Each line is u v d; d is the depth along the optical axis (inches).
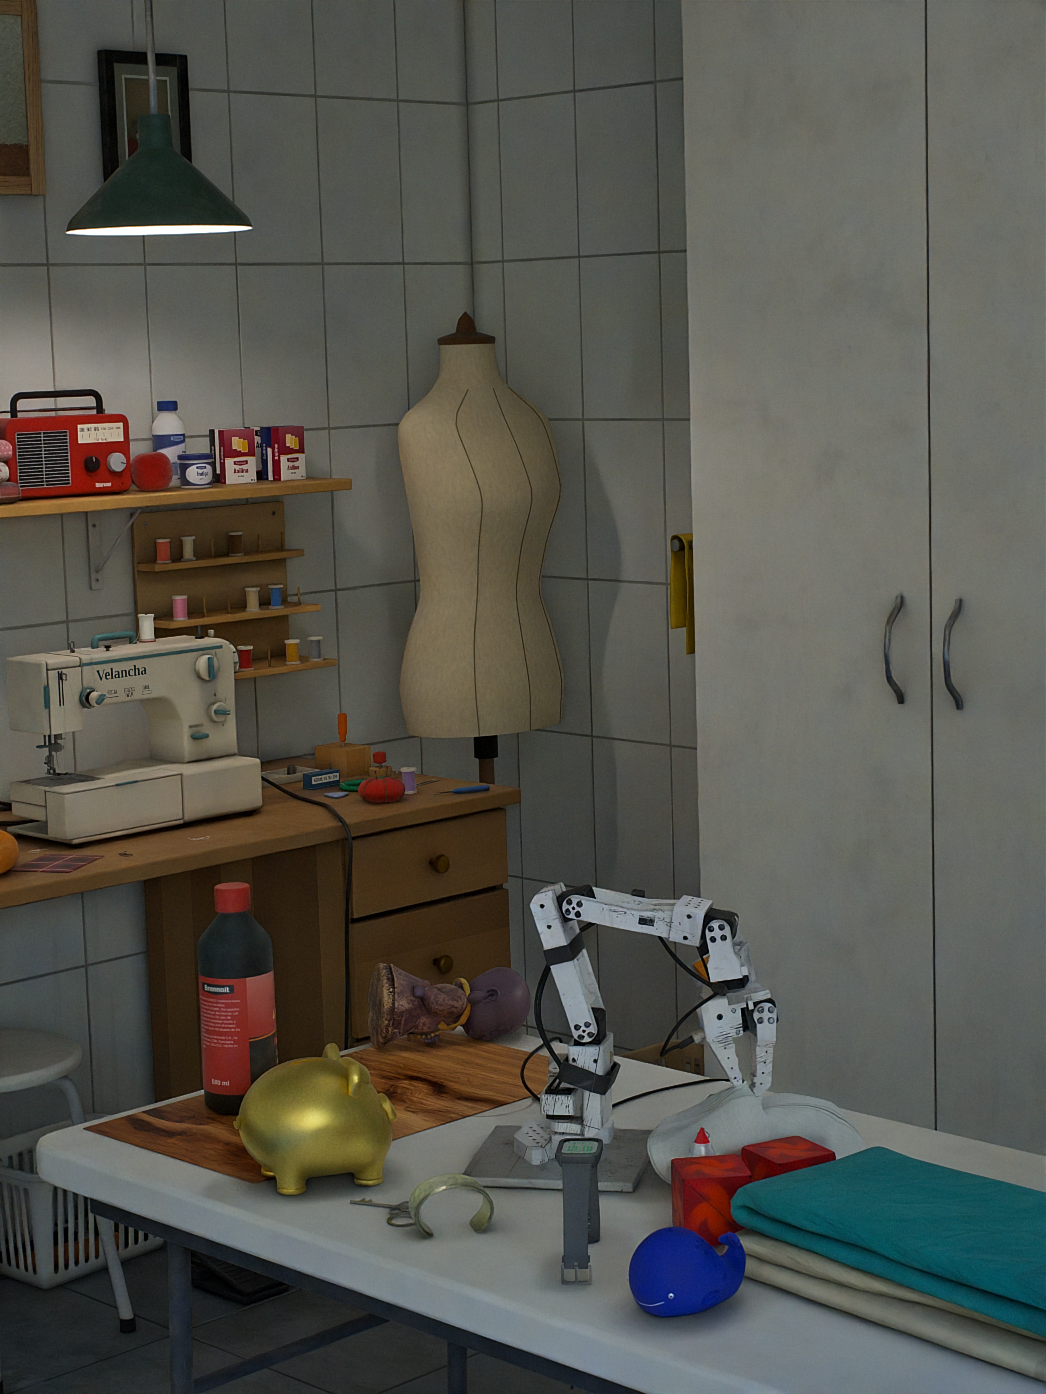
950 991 150.44
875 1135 100.60
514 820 207.36
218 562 184.88
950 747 148.41
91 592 180.59
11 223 173.85
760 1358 79.22
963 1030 150.12
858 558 151.43
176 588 185.12
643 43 188.45
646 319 191.35
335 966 170.49
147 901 184.22
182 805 166.35
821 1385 77.08
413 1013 113.60
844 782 154.10
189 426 185.39
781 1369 78.34
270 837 162.63
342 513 195.98
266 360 189.83
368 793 172.91
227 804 168.68
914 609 149.04
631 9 188.87
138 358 181.87
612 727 198.63
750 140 153.40
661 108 187.99
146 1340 160.52
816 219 150.68
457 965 175.83
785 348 153.38
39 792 161.64
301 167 190.74
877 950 153.85
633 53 189.23
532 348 199.85
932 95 144.09
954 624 147.21
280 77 188.76
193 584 186.15
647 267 190.69
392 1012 112.83
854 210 148.72
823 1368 78.33
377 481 198.19
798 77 150.40
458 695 187.00
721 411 157.39
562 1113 97.58
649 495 193.18
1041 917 145.41
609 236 192.94
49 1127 178.28
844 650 152.94
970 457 145.13
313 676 195.21
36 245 175.35
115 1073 185.14
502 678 188.05
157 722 170.73
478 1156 98.34
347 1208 94.01
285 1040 175.09
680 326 189.13
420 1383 152.65
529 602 190.46
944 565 147.22
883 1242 81.68
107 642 181.85
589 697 199.95
